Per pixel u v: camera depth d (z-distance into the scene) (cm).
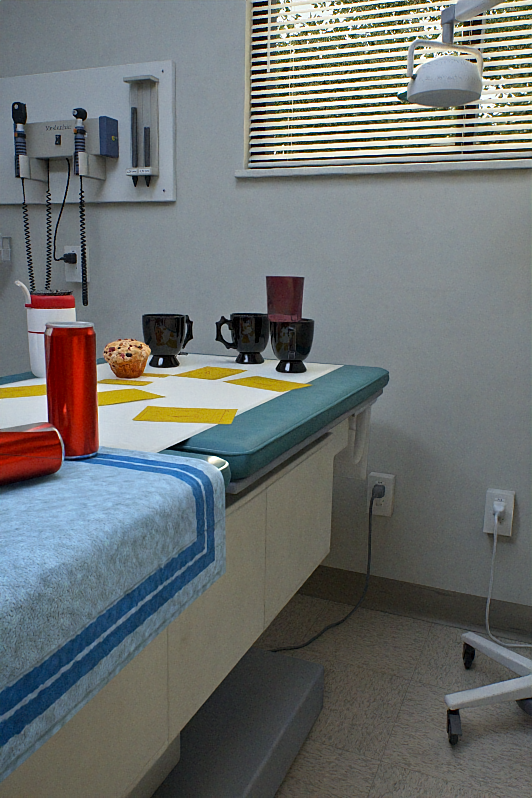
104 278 219.2
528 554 182.1
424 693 162.2
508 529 179.4
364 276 186.2
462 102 131.3
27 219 211.7
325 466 134.9
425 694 161.8
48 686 53.6
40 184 219.9
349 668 171.6
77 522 60.6
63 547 56.4
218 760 119.4
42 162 214.5
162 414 105.7
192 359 166.6
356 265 186.6
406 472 191.3
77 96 208.9
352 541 201.4
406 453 190.3
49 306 132.0
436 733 148.4
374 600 201.6
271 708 133.6
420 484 190.3
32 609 51.2
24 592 50.8
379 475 192.0
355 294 188.1
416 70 127.0
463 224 174.0
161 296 212.2
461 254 175.4
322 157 189.6
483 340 177.0
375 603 201.6
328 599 206.4
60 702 55.2
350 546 202.0
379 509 192.5
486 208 171.2
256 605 107.9
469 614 191.0
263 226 195.1
